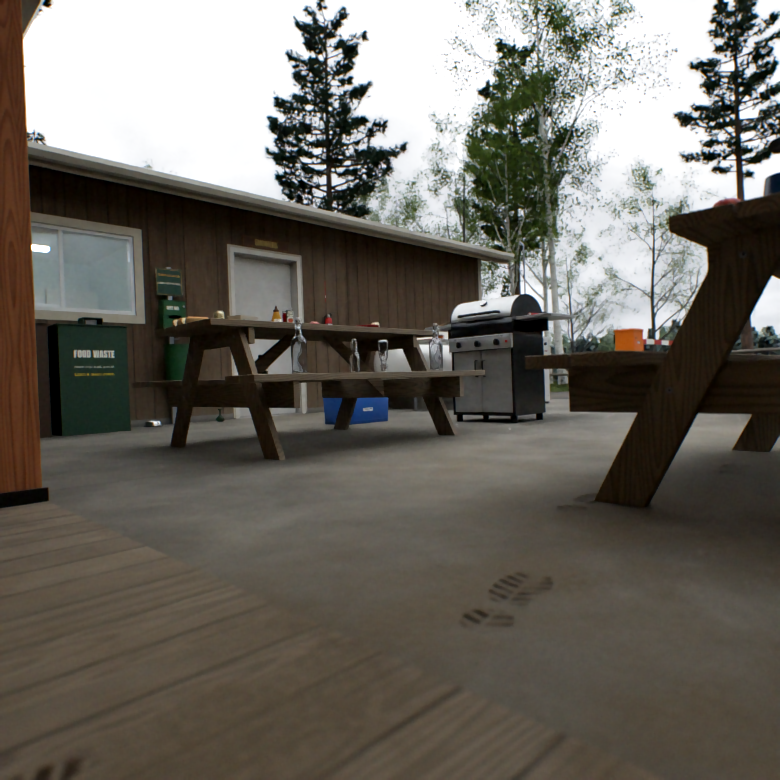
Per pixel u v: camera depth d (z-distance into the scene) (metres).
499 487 1.990
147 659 0.809
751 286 1.413
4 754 0.606
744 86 26.194
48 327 5.332
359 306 8.448
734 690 0.678
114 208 6.050
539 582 1.057
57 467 2.961
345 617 0.930
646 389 1.640
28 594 1.090
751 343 27.520
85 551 1.372
